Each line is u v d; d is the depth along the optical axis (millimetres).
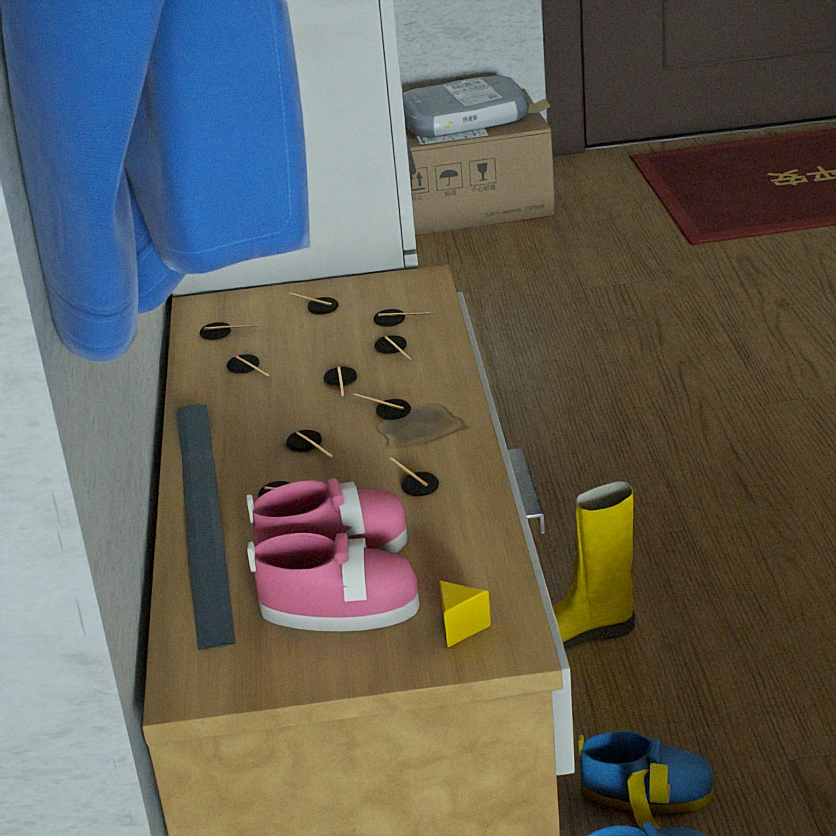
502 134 3039
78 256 1076
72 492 1160
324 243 1941
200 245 1082
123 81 1007
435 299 1879
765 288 2796
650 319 2733
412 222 1941
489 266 2962
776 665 1944
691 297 2790
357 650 1335
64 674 1239
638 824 1685
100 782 1296
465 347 1772
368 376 1734
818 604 2038
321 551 1375
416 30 3240
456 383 1705
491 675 1293
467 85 3141
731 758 1815
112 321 1110
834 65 3371
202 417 1672
